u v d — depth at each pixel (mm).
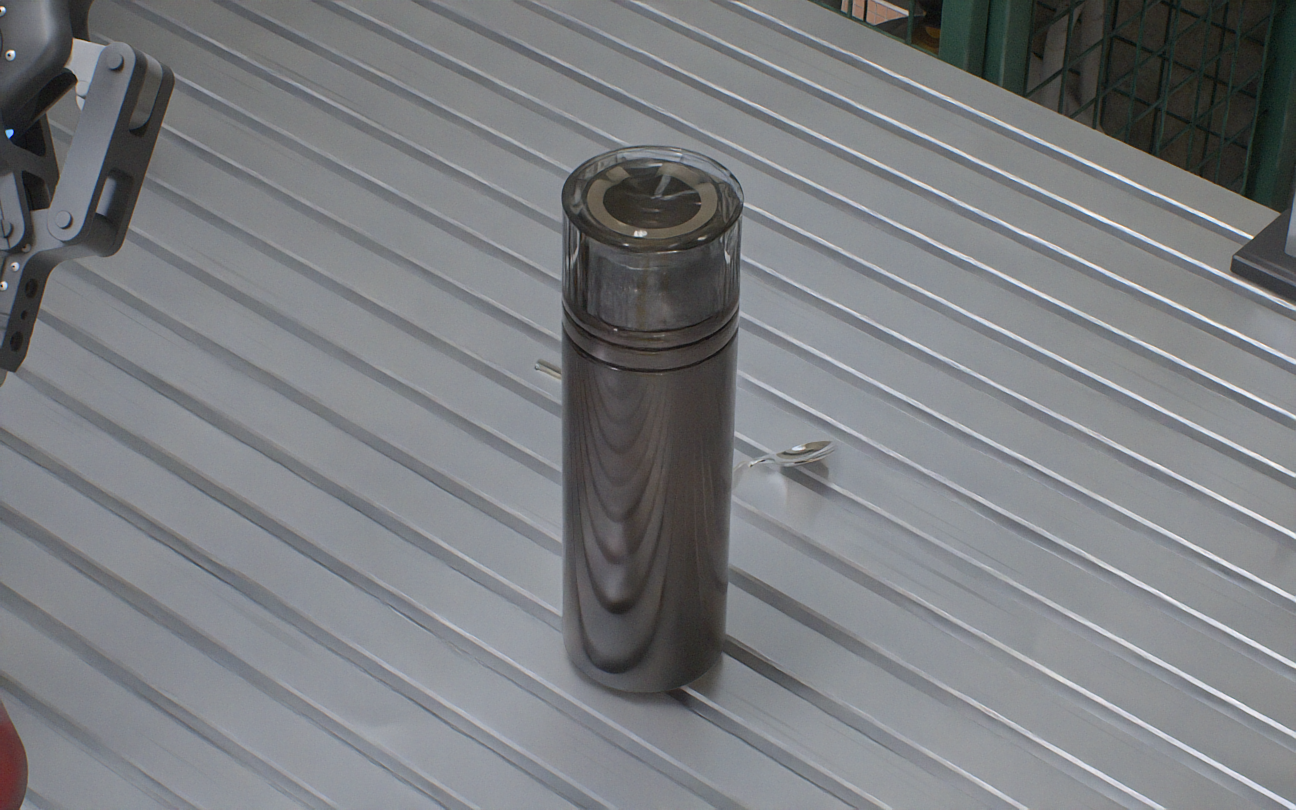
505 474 1563
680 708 1441
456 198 1739
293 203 1742
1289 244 1690
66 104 1800
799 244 1713
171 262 1704
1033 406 1614
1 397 1601
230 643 1468
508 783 1404
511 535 1529
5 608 1484
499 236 1713
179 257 1696
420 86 1821
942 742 1428
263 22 1879
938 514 1547
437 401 1607
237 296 1678
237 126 1787
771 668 1468
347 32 1863
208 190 1740
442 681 1452
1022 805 1400
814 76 1837
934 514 1547
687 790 1403
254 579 1501
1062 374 1632
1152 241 1722
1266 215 1741
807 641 1477
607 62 1844
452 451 1576
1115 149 1787
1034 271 1698
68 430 1582
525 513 1541
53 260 927
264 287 1674
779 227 1732
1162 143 2701
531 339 1645
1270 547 1533
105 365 1622
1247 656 1488
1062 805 1400
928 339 1652
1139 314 1671
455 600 1493
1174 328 1663
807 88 1836
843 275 1692
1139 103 2696
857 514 1560
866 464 1574
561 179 1754
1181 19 2623
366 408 1600
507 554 1518
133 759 1410
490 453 1575
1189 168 2696
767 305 1671
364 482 1556
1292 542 1543
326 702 1440
